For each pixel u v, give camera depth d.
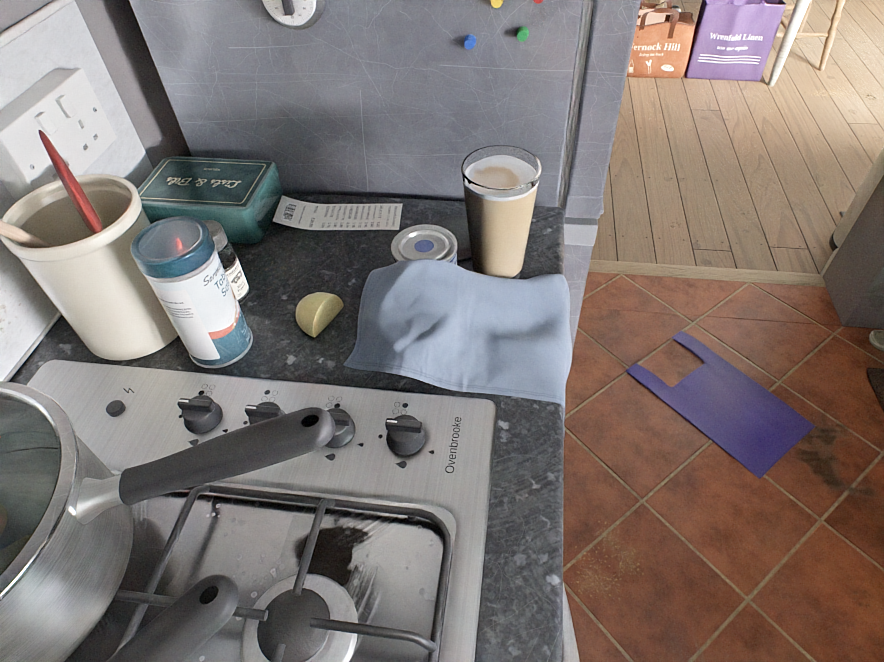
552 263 0.727
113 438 0.568
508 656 0.436
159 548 0.497
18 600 0.348
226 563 0.486
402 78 0.723
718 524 1.425
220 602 0.350
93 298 0.572
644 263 2.064
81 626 0.401
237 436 0.392
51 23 0.652
